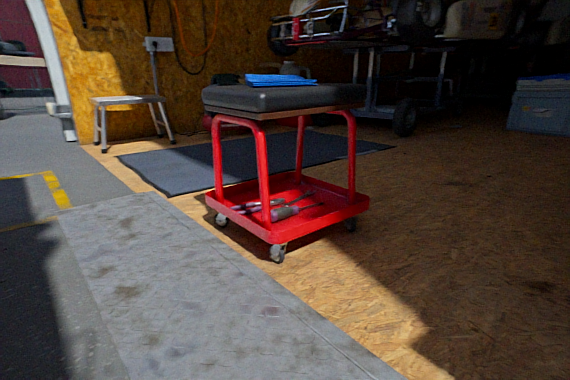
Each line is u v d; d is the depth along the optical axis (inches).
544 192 51.21
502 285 29.98
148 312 27.07
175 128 101.85
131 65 90.10
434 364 22.19
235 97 29.95
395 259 34.16
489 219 42.64
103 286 30.40
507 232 39.31
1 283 31.57
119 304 28.04
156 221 43.12
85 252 36.10
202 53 95.75
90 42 83.25
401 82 164.41
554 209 45.31
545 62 174.34
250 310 27.00
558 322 26.02
